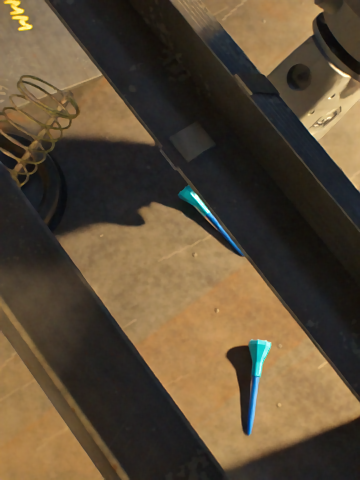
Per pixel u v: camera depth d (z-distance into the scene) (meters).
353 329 0.502
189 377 0.904
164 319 0.920
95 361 0.465
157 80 0.538
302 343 0.930
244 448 0.888
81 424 0.457
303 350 0.927
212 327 0.924
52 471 0.859
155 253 0.942
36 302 0.471
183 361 0.909
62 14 0.545
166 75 0.540
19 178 0.939
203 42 0.509
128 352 0.468
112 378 0.463
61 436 0.870
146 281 0.931
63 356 0.464
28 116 0.764
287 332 0.931
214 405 0.898
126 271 0.932
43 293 0.473
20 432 0.867
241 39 1.039
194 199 0.952
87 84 0.997
